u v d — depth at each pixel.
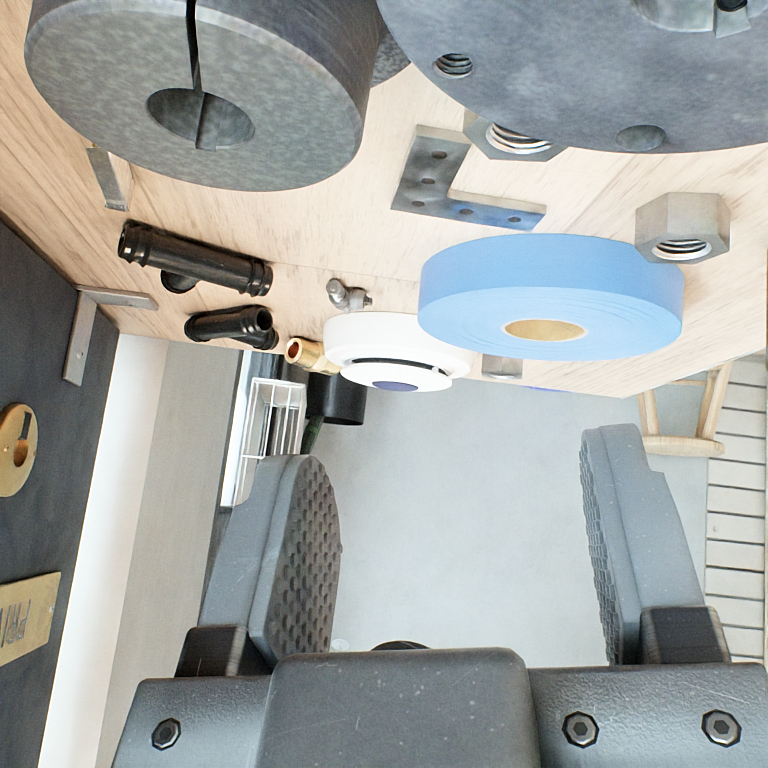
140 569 0.606
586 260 0.300
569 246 0.301
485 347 0.409
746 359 2.713
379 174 0.269
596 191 0.263
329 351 0.478
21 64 0.223
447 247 0.332
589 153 0.238
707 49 0.112
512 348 0.404
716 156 0.231
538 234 0.305
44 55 0.134
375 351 0.459
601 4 0.105
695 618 0.108
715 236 0.253
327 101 0.138
